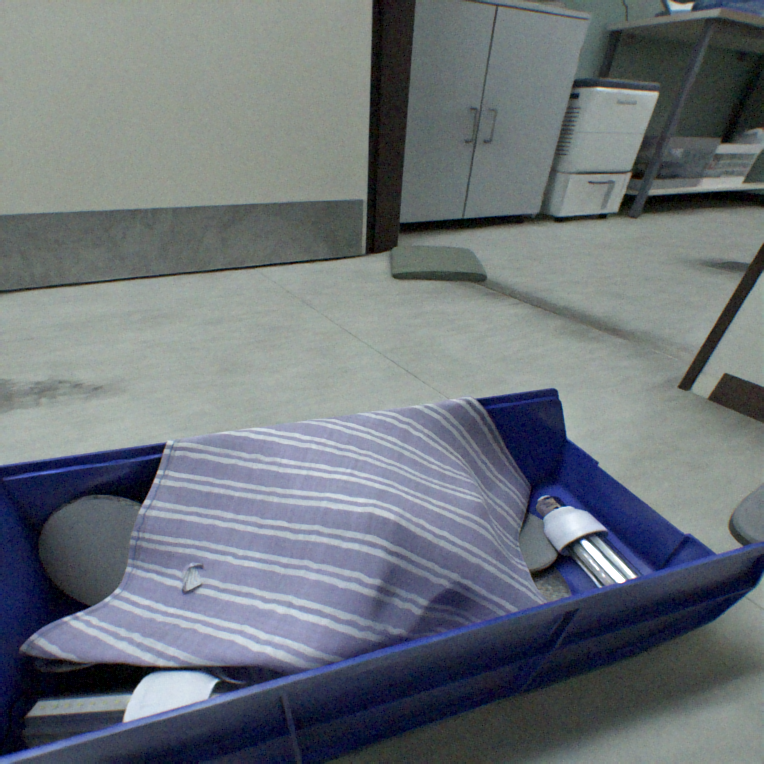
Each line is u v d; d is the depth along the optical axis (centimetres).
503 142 169.6
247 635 27.4
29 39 85.6
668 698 35.0
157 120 101.2
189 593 31.5
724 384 71.2
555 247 163.8
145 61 94.6
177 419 65.4
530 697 34.8
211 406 68.5
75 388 71.1
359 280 124.1
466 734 32.6
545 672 34.3
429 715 32.4
